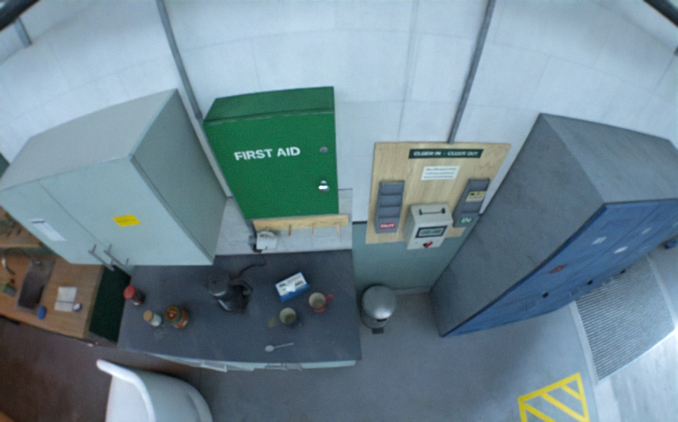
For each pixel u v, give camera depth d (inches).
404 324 83.83
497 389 70.15
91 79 21.15
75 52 17.68
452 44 25.47
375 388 71.88
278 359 45.43
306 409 67.38
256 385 70.45
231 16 20.76
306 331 48.91
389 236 56.25
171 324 44.49
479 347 78.77
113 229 26.06
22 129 21.63
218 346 45.78
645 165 28.74
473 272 58.31
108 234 26.79
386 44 25.39
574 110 32.61
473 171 41.91
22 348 57.32
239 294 48.59
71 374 59.21
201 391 67.07
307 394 70.10
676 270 91.24
